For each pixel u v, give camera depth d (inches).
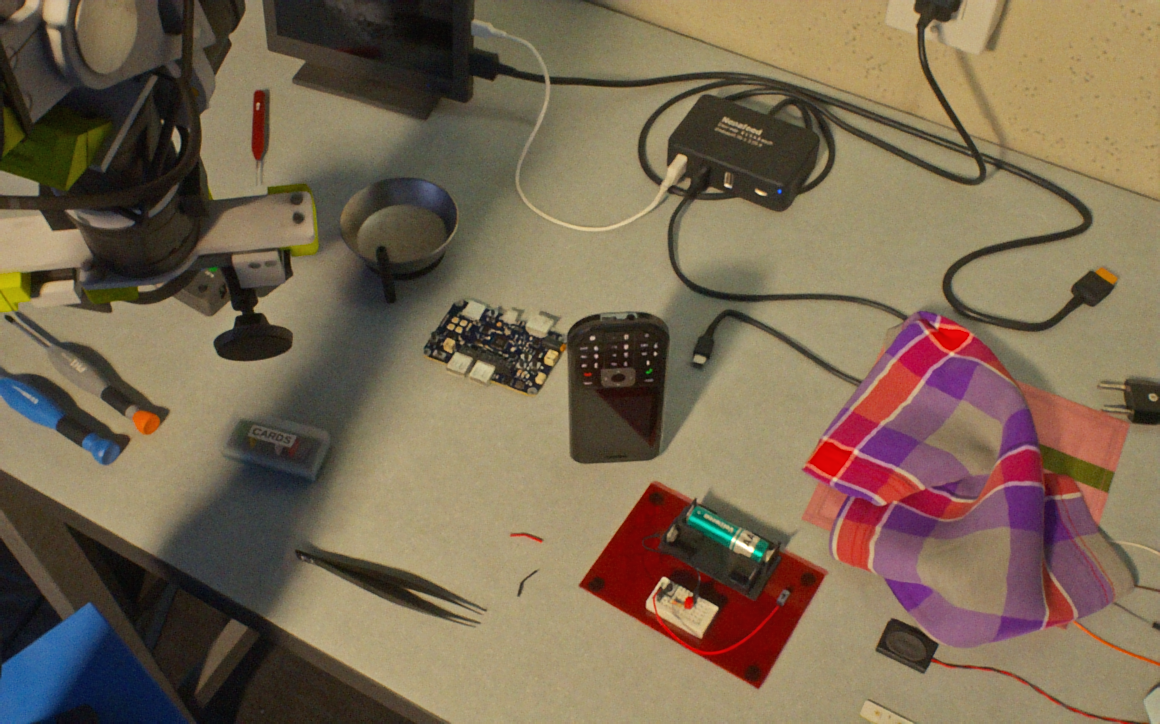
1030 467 28.66
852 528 29.27
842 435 31.20
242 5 22.83
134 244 22.79
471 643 28.28
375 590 28.77
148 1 19.23
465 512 30.31
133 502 30.52
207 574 29.34
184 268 24.19
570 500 30.50
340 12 37.74
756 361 33.00
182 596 66.64
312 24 38.39
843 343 33.35
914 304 34.14
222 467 31.11
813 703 27.40
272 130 38.37
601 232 35.78
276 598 28.97
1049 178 36.99
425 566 29.44
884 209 36.27
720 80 39.66
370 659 28.06
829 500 30.41
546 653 28.13
